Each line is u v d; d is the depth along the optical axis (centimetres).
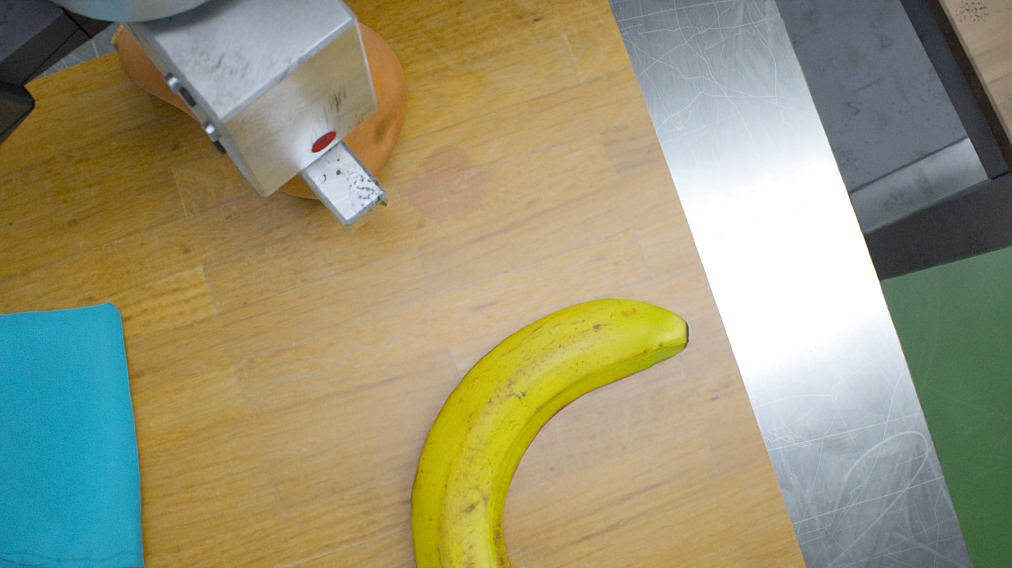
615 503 50.4
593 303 48.9
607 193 51.2
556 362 47.8
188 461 50.5
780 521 50.3
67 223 51.1
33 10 32.2
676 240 51.1
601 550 50.2
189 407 50.6
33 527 48.7
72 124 51.4
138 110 51.5
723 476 50.4
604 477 50.4
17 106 32.6
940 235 68.4
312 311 50.9
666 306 50.9
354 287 51.0
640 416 50.6
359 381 50.7
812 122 51.5
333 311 50.9
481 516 47.7
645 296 50.9
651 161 51.3
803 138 51.5
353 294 50.9
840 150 115.0
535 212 51.2
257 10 33.4
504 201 51.2
